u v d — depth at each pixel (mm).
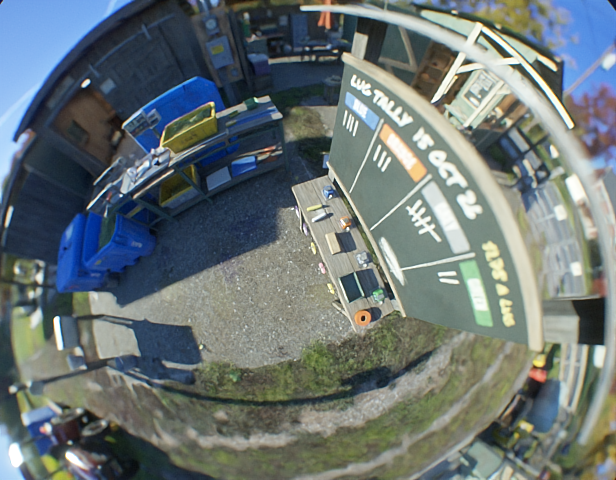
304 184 981
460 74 1641
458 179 238
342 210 934
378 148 441
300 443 1109
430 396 1216
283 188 1951
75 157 1215
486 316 232
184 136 997
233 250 1751
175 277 1660
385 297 748
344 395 1316
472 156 181
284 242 1772
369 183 587
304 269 1697
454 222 288
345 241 885
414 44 1060
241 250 1751
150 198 1809
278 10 2067
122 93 1131
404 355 1417
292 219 1842
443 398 1175
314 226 908
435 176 294
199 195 1714
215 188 1733
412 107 251
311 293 1633
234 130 1151
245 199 1918
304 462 993
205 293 1620
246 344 1484
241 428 1148
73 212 1680
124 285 1600
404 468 802
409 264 527
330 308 1591
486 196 185
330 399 1306
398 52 1277
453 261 323
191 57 1407
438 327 1481
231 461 925
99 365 1011
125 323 1444
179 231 1819
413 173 358
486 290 231
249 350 1467
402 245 535
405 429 1090
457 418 1008
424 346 1427
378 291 758
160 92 1649
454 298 341
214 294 1620
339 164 754
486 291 231
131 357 1251
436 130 231
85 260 1020
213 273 1681
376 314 781
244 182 1987
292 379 1379
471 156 183
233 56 1470
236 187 1969
